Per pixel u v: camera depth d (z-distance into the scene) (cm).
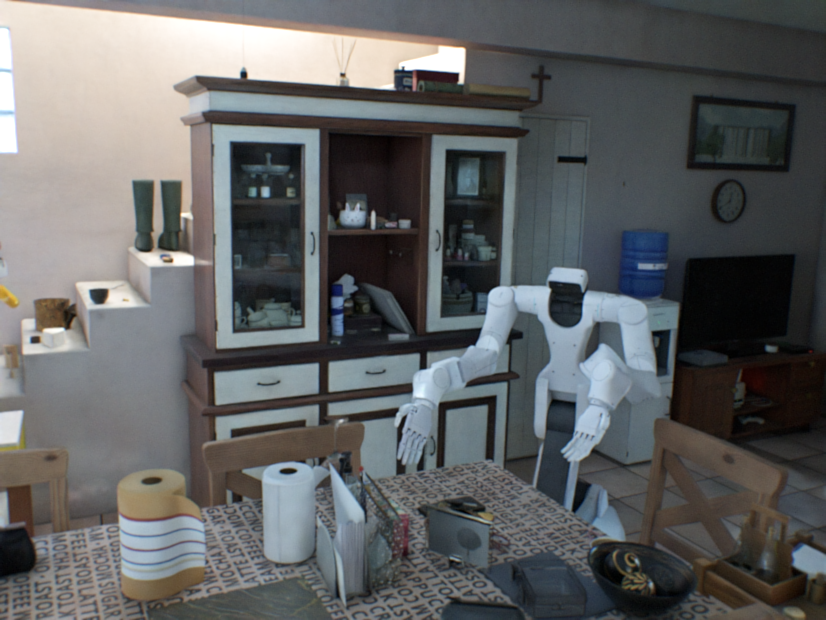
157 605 158.8
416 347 354.1
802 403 501.9
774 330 511.9
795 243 534.6
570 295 267.6
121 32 391.8
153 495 157.0
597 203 450.5
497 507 209.2
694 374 451.1
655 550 172.8
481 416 381.2
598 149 444.2
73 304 368.4
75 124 389.5
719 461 218.9
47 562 174.4
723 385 465.1
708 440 222.8
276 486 173.9
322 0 335.2
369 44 452.0
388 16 349.9
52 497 192.1
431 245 355.6
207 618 154.6
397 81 350.2
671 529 370.0
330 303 383.0
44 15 375.2
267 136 313.0
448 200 361.6
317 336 337.7
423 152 348.0
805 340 557.3
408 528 180.7
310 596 163.5
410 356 356.9
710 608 162.3
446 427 373.0
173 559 161.7
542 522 200.9
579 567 178.5
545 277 441.2
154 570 159.7
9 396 326.5
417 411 224.2
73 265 400.2
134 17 393.3
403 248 368.4
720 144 485.7
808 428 516.0
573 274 262.5
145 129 404.8
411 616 157.3
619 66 441.0
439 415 369.1
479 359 252.3
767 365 479.3
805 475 440.9
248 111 309.6
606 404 210.7
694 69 447.0
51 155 386.9
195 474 354.0
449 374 232.8
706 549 351.1
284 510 174.8
